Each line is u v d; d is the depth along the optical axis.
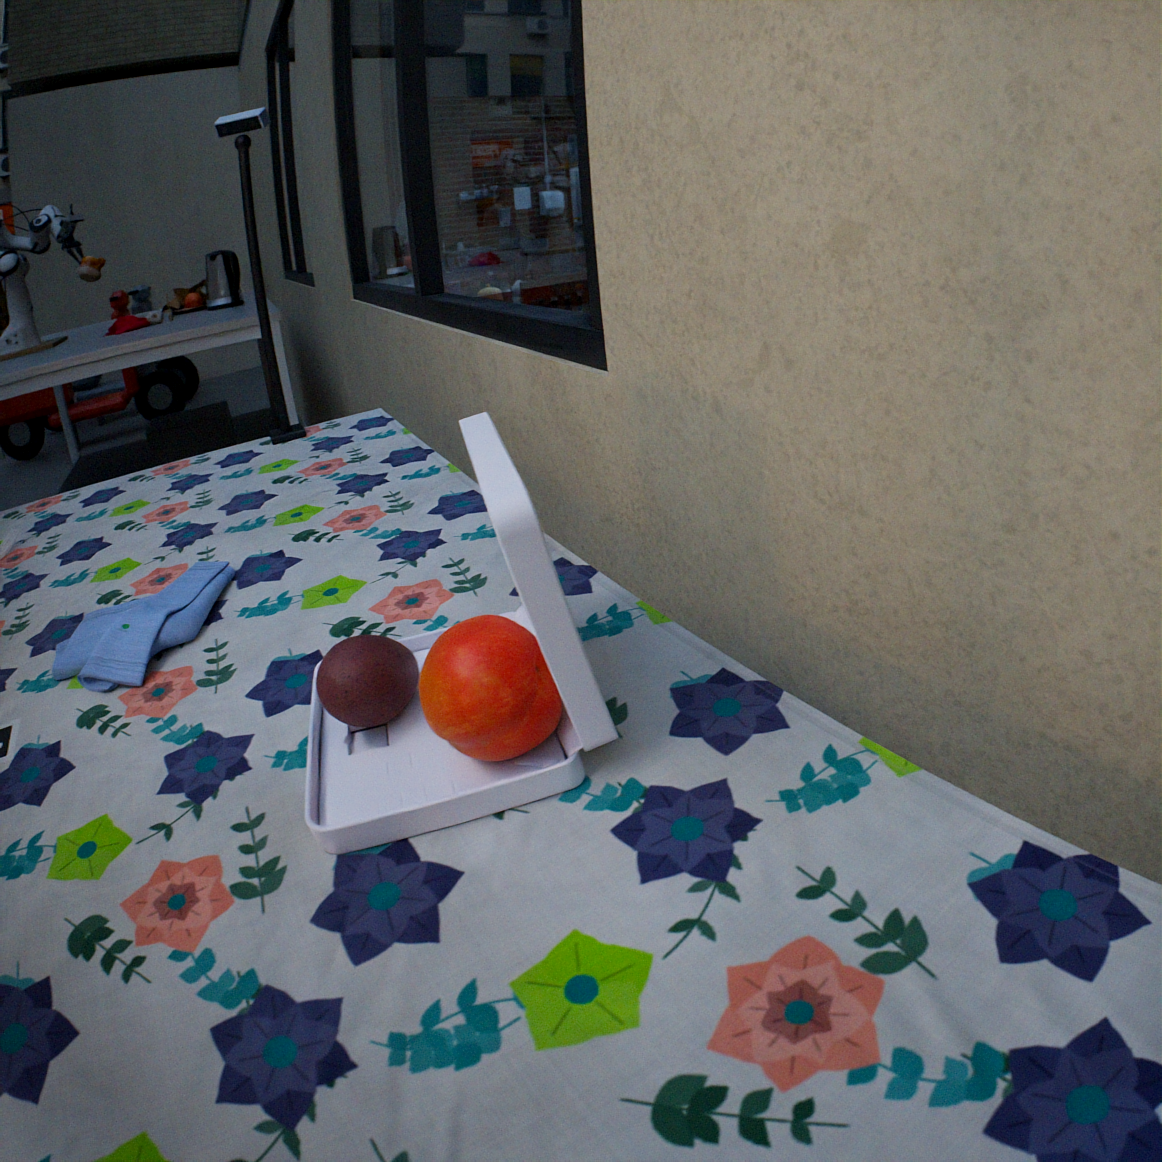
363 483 0.804
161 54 4.552
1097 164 0.321
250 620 0.495
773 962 0.250
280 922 0.236
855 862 0.304
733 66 0.485
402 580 0.577
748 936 0.264
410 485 0.797
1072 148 0.329
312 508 0.728
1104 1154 0.147
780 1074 0.198
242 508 0.723
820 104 0.437
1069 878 0.280
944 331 0.412
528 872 0.294
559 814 0.334
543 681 0.361
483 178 7.264
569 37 6.008
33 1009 0.127
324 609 0.522
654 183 0.584
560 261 3.240
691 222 0.559
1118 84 0.303
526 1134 0.163
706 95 0.513
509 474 0.337
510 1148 0.156
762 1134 0.172
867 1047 0.208
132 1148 0.095
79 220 1.971
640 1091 0.188
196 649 0.444
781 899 0.284
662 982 0.239
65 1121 0.089
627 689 0.443
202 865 0.254
